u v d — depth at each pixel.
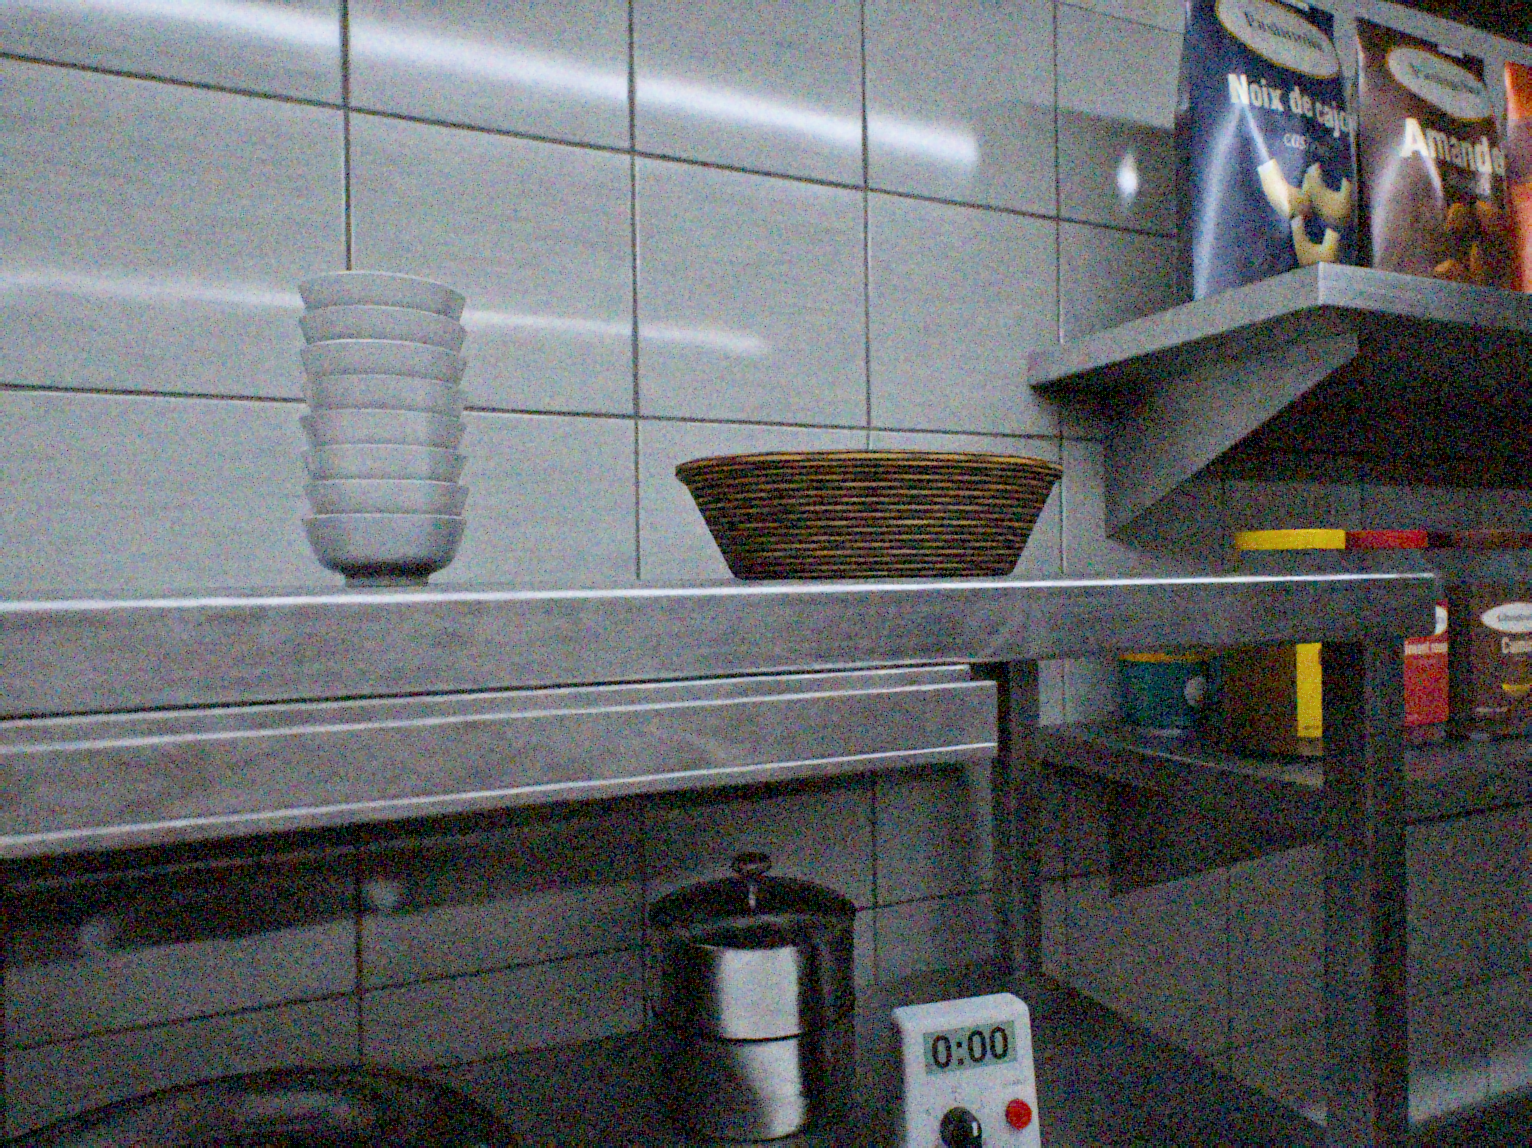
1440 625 0.791
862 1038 0.725
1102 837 0.958
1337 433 1.086
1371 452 1.109
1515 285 0.983
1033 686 0.833
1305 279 0.661
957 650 0.419
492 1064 0.694
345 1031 0.696
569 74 0.759
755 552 0.561
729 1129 0.590
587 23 0.765
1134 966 0.973
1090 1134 0.599
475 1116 0.579
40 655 0.294
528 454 0.747
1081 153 0.950
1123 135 0.970
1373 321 0.694
